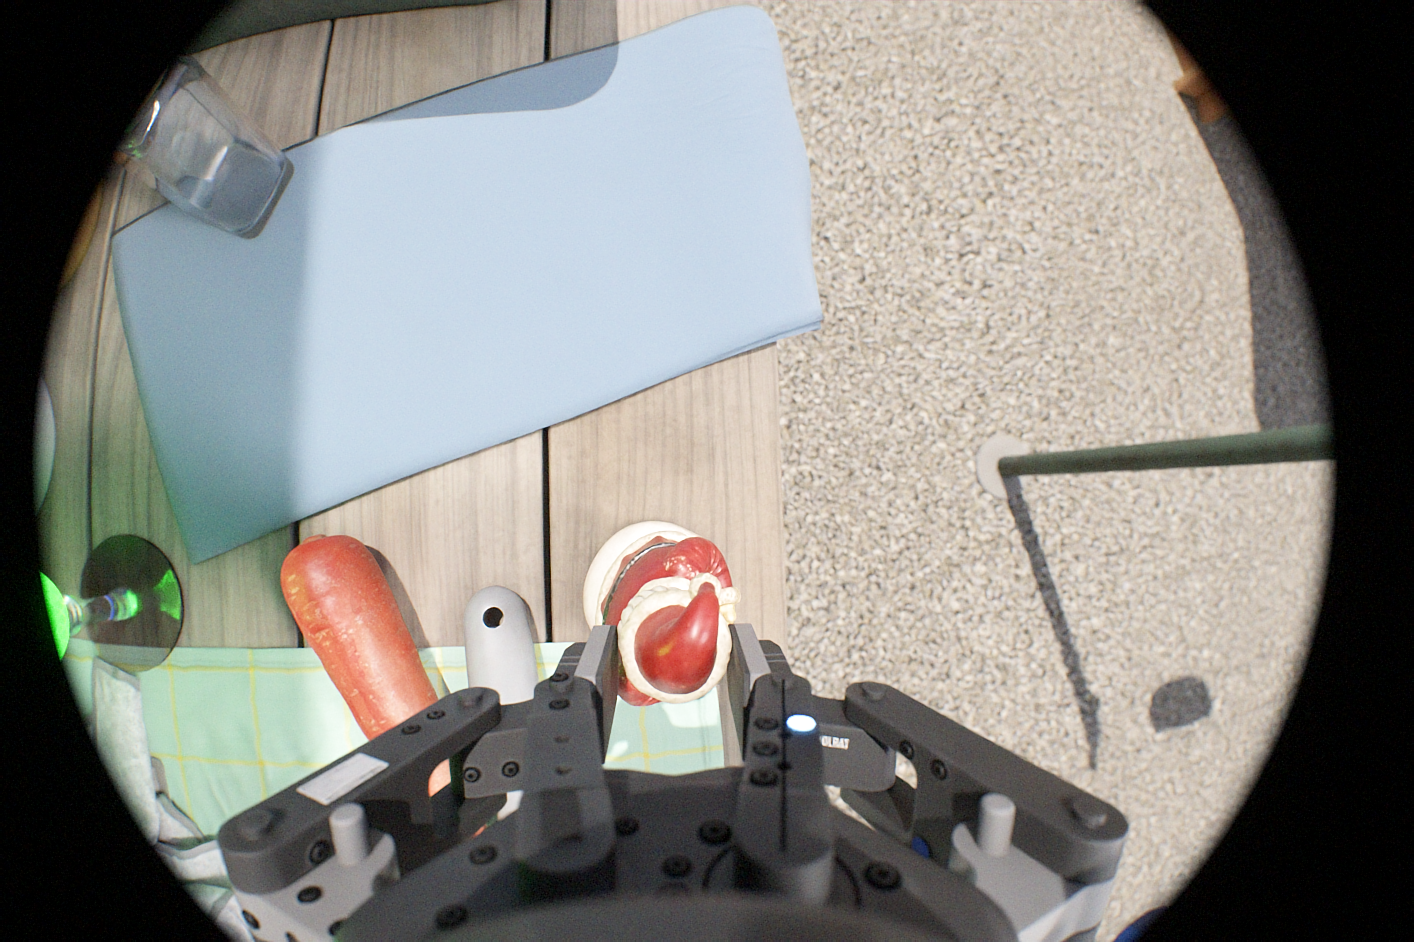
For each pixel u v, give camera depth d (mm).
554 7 275
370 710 215
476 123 265
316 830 73
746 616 274
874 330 1232
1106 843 67
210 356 244
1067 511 1276
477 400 259
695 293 272
